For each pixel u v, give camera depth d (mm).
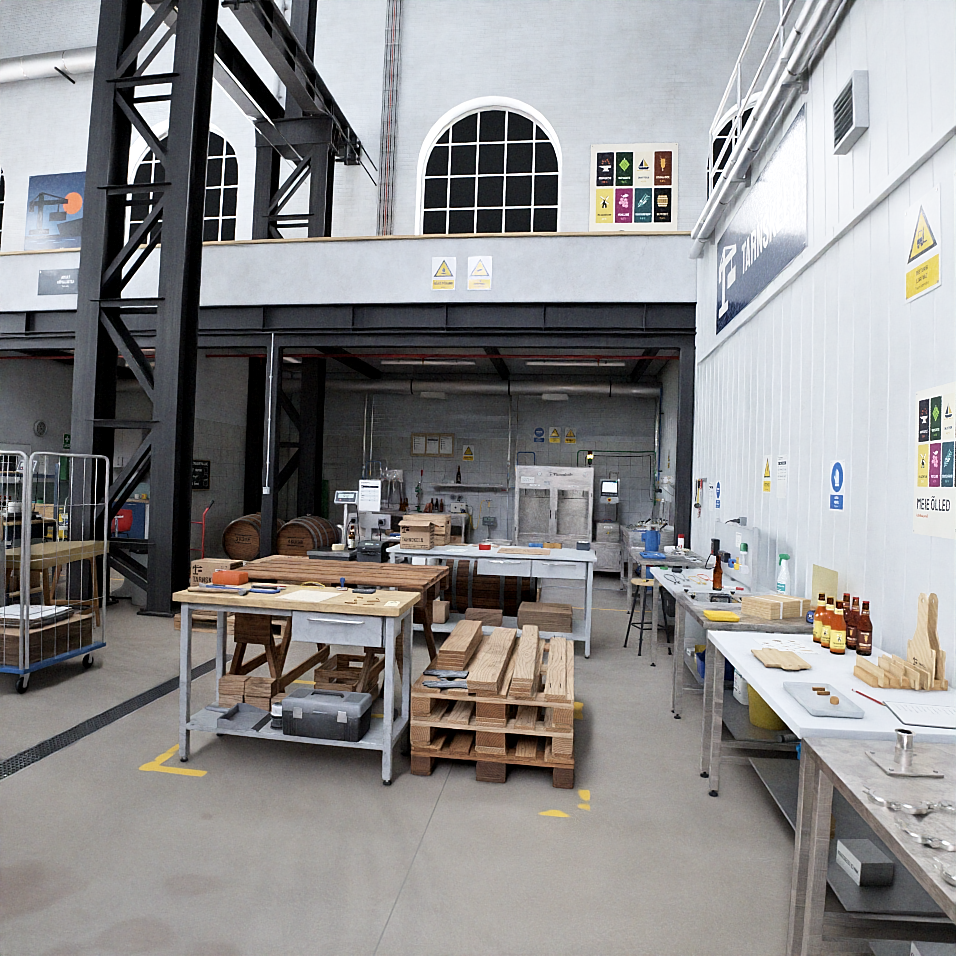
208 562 6076
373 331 8295
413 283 8272
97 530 7063
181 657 3277
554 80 11617
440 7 11926
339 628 3160
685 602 3817
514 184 12054
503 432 11668
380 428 11978
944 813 1399
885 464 3005
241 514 10482
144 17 12783
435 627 5770
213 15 6996
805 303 4117
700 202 11242
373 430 11995
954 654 2392
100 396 7046
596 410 11449
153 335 8784
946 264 2510
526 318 8119
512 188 12058
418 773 3252
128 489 7034
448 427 11805
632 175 11388
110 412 7095
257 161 10603
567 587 9386
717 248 6652
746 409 5482
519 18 11718
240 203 12419
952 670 2394
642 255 7886
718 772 3089
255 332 8515
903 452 2838
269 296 8537
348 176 12126
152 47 12743
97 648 4763
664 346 7819
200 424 9210
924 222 2668
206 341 8713
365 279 8360
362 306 8410
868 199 3126
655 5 11381
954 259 2454
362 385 11140
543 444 11568
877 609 3031
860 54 3279
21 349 9106
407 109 11986
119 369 12025
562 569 5595
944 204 2521
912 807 1399
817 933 1784
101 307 7000
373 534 7162
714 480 6620
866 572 3164
